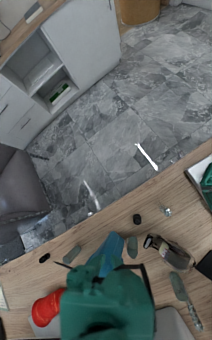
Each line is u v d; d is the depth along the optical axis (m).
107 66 1.101
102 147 1.118
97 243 0.279
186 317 0.185
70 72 0.975
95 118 1.195
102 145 1.122
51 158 1.326
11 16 0.635
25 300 0.335
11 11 0.615
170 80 0.975
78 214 1.106
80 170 1.167
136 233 0.252
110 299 0.058
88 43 0.827
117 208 0.275
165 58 1.018
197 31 0.928
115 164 1.050
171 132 0.919
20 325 0.330
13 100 0.908
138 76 1.094
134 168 0.986
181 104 0.917
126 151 1.031
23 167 0.887
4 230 0.567
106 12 0.669
